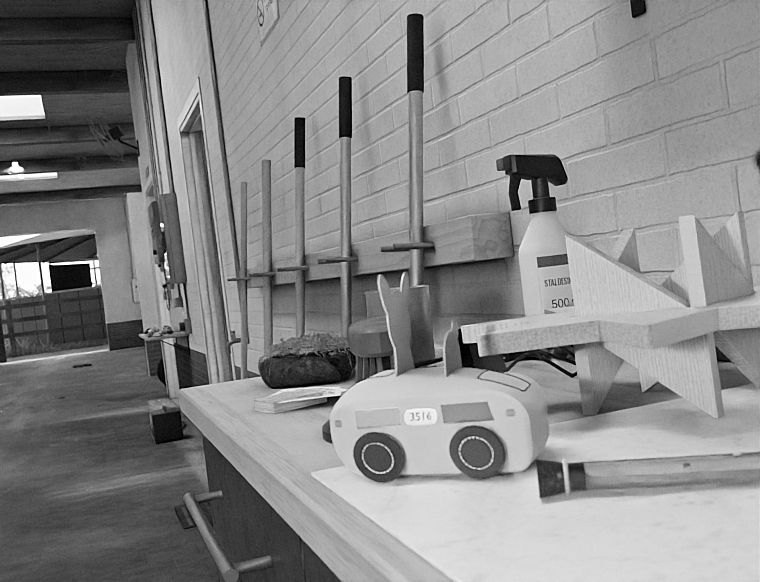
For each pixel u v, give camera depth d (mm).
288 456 552
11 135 11042
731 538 305
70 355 18171
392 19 1792
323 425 608
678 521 330
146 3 5963
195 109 4617
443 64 1583
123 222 18409
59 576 3105
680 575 277
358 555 354
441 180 1654
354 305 2284
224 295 4328
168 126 5785
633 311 539
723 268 532
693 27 957
